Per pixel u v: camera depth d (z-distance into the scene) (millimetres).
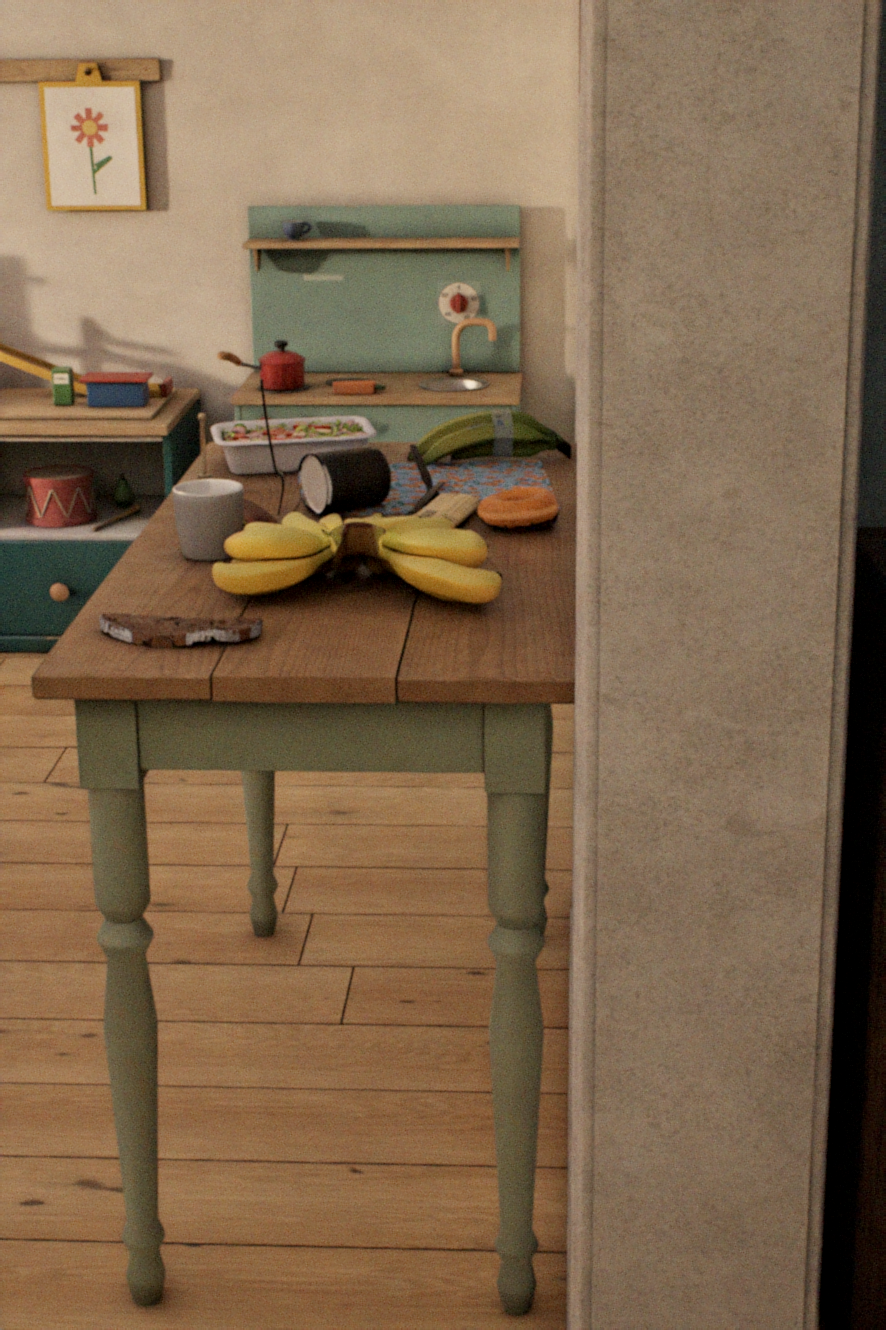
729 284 1781
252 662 2235
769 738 1899
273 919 3417
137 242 5004
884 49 2258
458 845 3773
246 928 3458
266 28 4841
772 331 1791
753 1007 1980
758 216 1763
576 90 4843
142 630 2309
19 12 4862
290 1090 2960
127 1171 2432
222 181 4950
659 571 1859
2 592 4819
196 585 2514
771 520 1840
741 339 1794
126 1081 2388
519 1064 2352
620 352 1803
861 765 2262
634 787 1921
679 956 1968
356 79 4863
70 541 4781
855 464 1827
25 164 4964
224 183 4951
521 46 4821
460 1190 2715
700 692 1890
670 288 1785
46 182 4948
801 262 1772
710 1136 2023
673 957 1969
